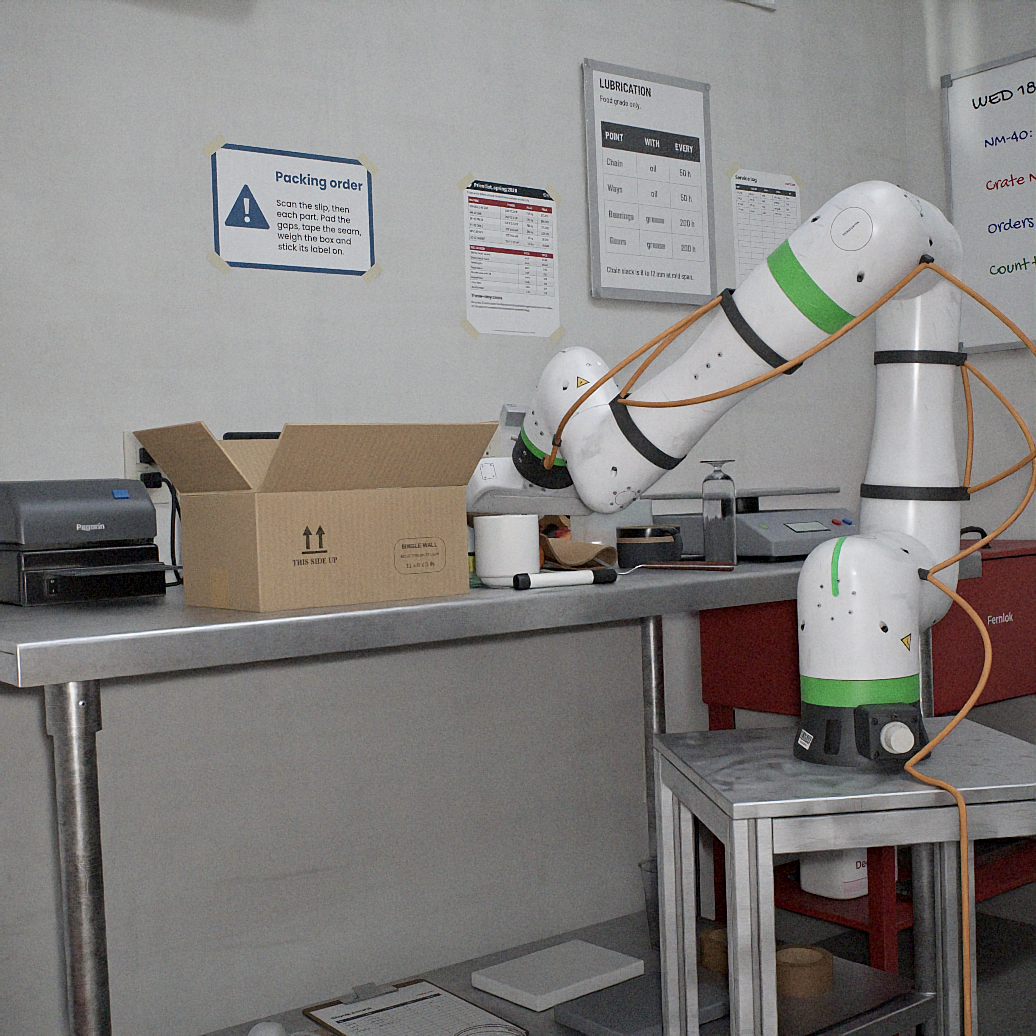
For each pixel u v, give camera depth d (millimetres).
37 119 2056
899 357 1704
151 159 2164
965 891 1375
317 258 2341
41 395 2057
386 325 2424
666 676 2818
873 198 1526
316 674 2333
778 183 3036
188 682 2194
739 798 1410
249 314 2265
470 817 2521
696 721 2868
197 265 2210
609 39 2744
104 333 2117
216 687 2223
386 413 2422
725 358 1637
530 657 2608
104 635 1331
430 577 1652
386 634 1520
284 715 2296
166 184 2179
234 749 2240
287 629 1447
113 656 1333
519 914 2586
